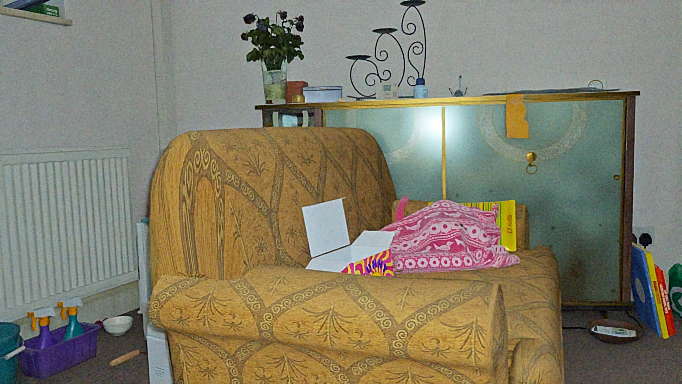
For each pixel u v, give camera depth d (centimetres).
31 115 221.4
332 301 102.1
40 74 224.5
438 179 235.0
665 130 251.5
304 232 140.0
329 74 273.6
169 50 280.3
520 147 226.8
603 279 226.9
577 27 253.0
